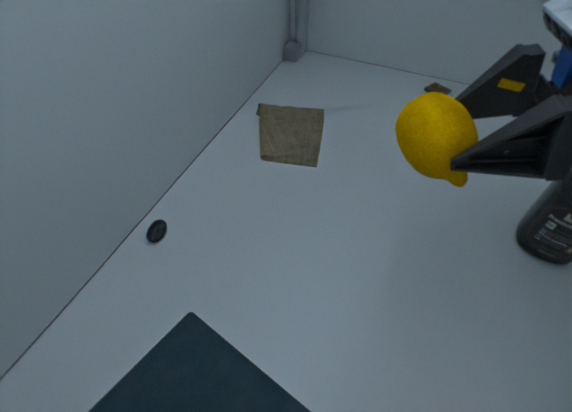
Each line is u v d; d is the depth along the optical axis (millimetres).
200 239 572
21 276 415
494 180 675
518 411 420
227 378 434
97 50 417
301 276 532
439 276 536
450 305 506
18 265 407
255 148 721
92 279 522
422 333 479
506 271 544
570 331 485
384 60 940
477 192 653
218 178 663
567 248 517
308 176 671
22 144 368
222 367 442
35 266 428
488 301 511
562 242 514
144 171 564
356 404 421
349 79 904
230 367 443
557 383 442
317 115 797
